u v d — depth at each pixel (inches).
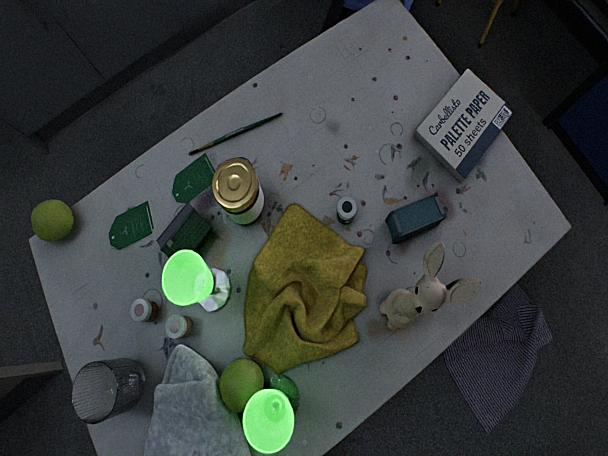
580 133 56.31
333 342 20.41
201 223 21.32
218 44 70.23
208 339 21.24
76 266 22.68
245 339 21.09
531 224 22.38
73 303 22.04
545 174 60.74
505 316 54.47
